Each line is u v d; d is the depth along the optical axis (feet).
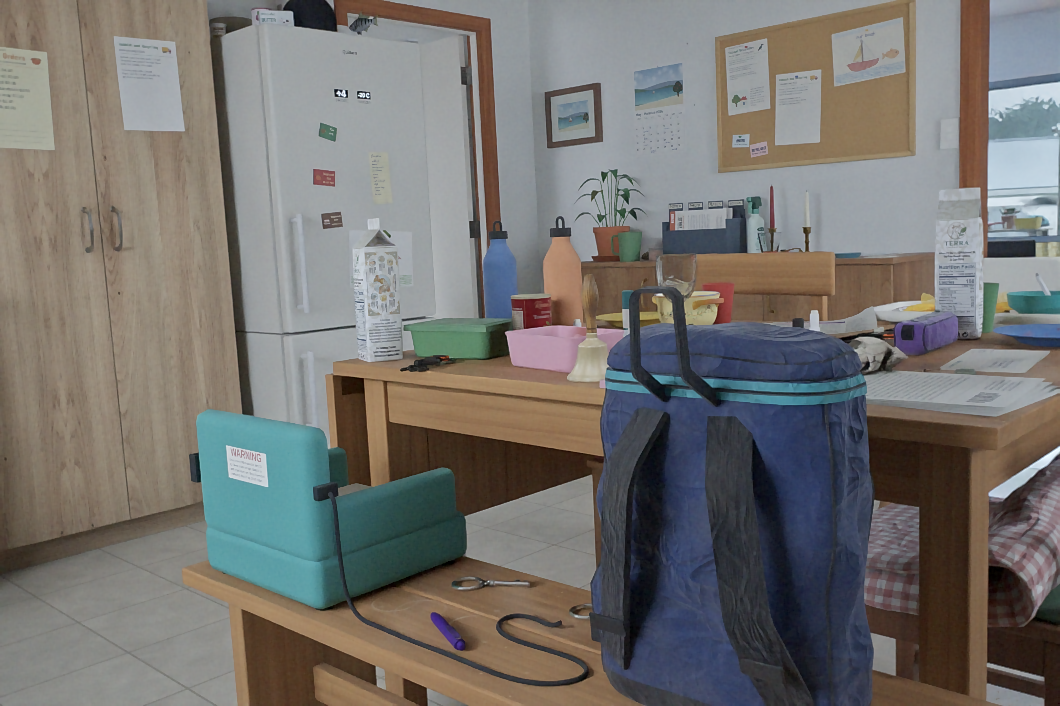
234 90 11.282
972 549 3.606
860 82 12.906
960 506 3.597
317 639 4.474
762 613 3.011
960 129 12.096
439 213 17.068
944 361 4.881
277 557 4.702
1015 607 4.084
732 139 14.339
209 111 11.143
